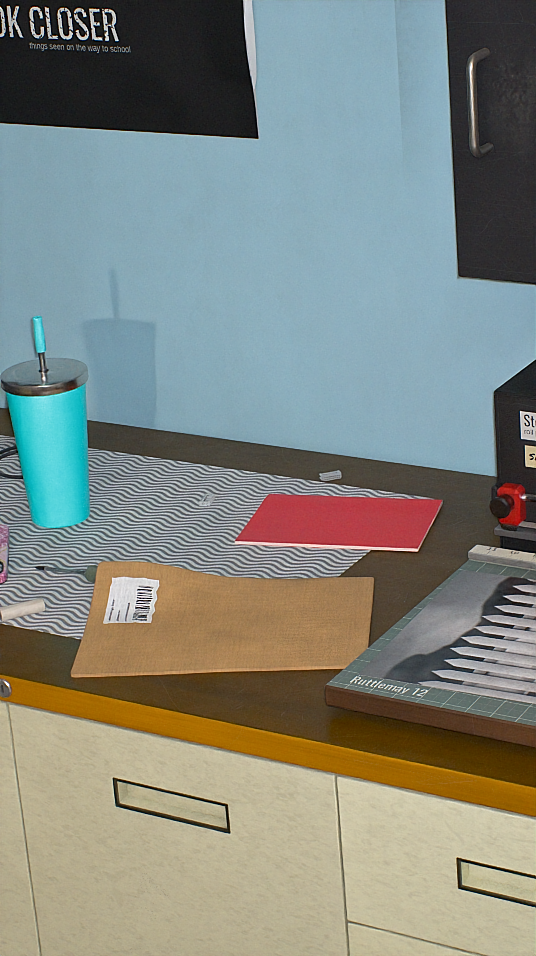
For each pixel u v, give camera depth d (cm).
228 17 265.0
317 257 271.3
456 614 226.8
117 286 288.3
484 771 203.1
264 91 266.8
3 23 282.4
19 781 233.5
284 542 253.4
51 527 263.2
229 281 279.1
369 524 256.4
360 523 256.9
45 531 262.7
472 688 211.7
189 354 286.3
